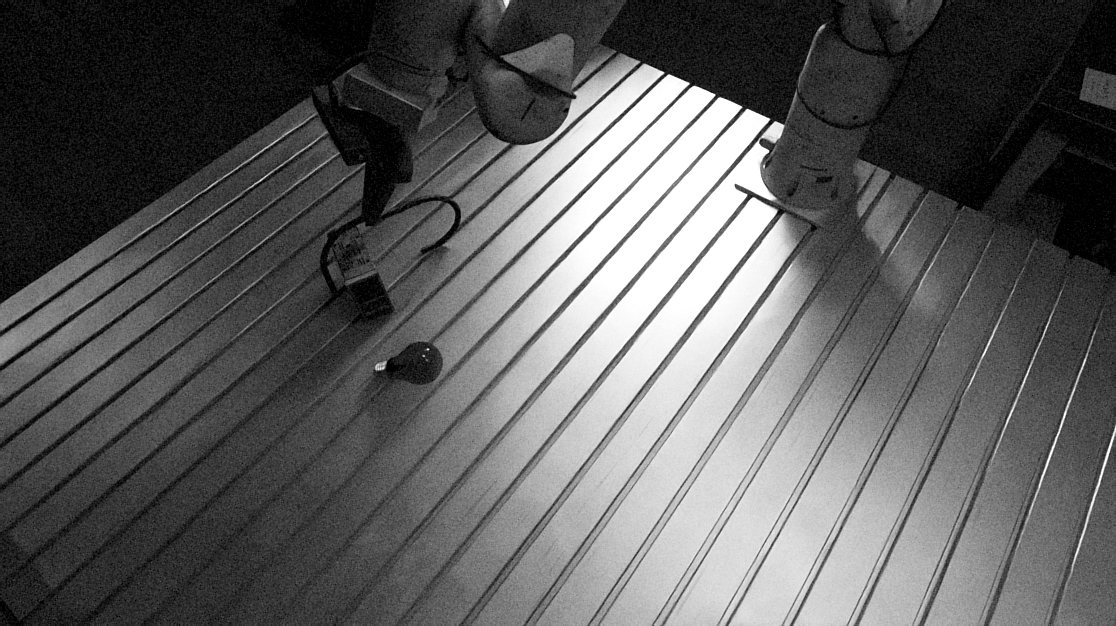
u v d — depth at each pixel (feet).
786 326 3.135
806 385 3.000
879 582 2.485
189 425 2.921
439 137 3.928
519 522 2.629
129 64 8.925
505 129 2.201
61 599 2.488
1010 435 2.810
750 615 2.426
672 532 2.599
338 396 2.955
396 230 3.507
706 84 8.530
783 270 3.372
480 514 2.649
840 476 2.718
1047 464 2.737
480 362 3.045
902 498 2.664
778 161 3.513
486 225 3.519
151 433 2.866
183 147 7.979
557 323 3.161
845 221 3.503
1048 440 2.836
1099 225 6.170
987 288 3.245
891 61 2.826
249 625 2.429
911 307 3.187
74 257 3.430
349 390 2.972
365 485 2.722
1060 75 4.781
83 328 3.179
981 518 2.615
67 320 3.223
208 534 2.618
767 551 2.591
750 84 8.519
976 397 2.913
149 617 2.454
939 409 2.882
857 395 2.928
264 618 2.441
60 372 3.043
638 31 9.205
